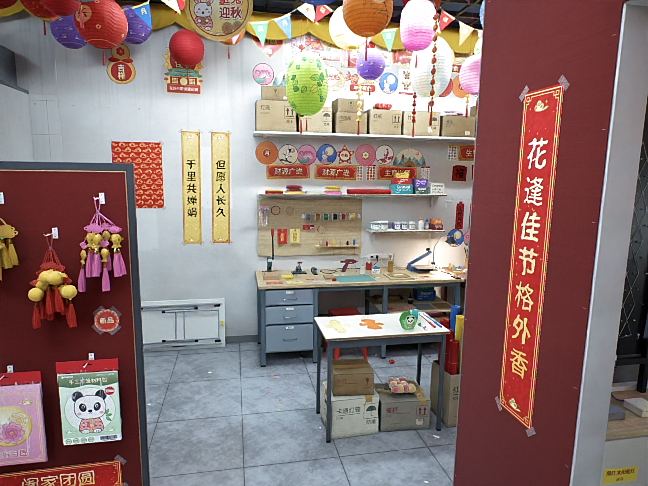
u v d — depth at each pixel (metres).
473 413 1.790
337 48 4.359
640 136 1.140
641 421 1.672
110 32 3.050
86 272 1.601
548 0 1.328
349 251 4.683
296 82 3.322
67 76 3.950
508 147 1.533
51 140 4.004
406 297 4.763
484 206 1.687
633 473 1.648
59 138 4.014
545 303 1.363
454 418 3.119
